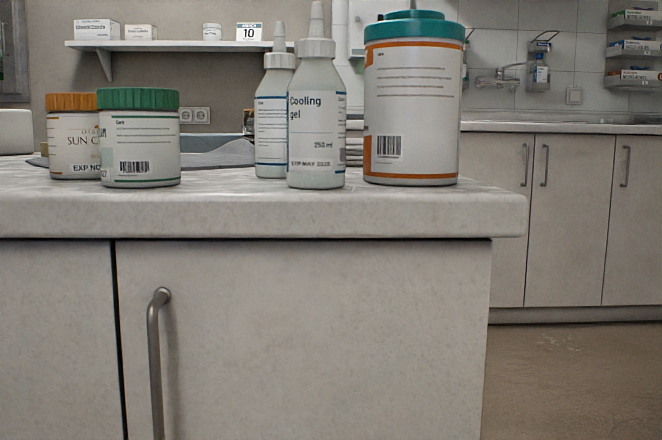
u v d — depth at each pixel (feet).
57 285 1.612
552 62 8.936
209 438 1.714
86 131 1.844
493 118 9.016
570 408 5.635
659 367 6.592
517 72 8.934
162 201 1.507
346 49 8.741
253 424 1.714
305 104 1.592
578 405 5.695
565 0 8.784
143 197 1.506
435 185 1.744
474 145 7.401
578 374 6.428
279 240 1.628
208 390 1.688
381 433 1.741
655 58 8.817
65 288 1.614
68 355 1.648
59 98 1.813
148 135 1.603
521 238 7.644
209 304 1.644
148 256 1.612
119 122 1.583
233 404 1.700
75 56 8.569
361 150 2.531
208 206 1.515
